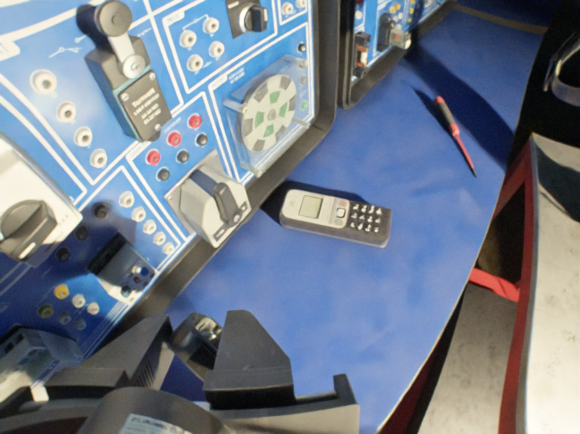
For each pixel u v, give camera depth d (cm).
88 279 24.5
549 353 27.5
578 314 29.3
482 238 38.0
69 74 14.9
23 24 12.1
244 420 9.2
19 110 13.6
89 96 16.9
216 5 20.9
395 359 31.4
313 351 32.7
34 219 12.7
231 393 10.2
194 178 29.6
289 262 38.5
